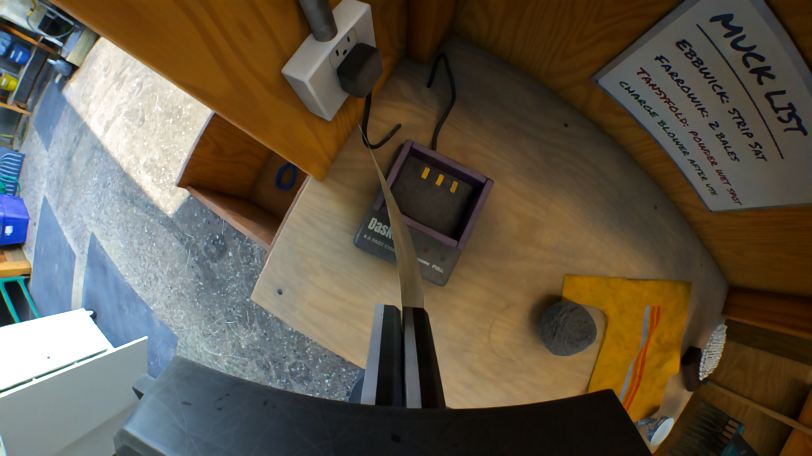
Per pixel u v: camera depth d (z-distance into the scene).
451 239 0.343
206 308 1.272
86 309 1.260
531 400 0.416
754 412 0.374
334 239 0.419
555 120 0.424
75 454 0.442
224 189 0.654
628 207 0.422
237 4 0.102
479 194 0.349
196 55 0.102
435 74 0.424
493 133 0.423
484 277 0.419
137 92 1.294
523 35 0.343
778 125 0.109
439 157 0.343
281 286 0.418
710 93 0.170
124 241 1.272
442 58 0.425
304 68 0.180
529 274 0.419
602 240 0.421
